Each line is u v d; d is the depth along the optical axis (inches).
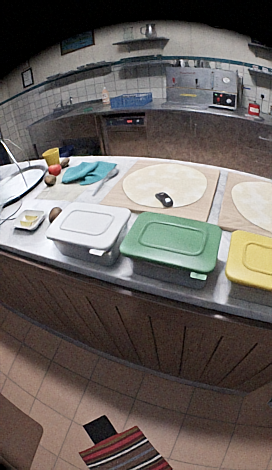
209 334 23.14
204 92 62.45
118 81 77.82
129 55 64.60
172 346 29.50
